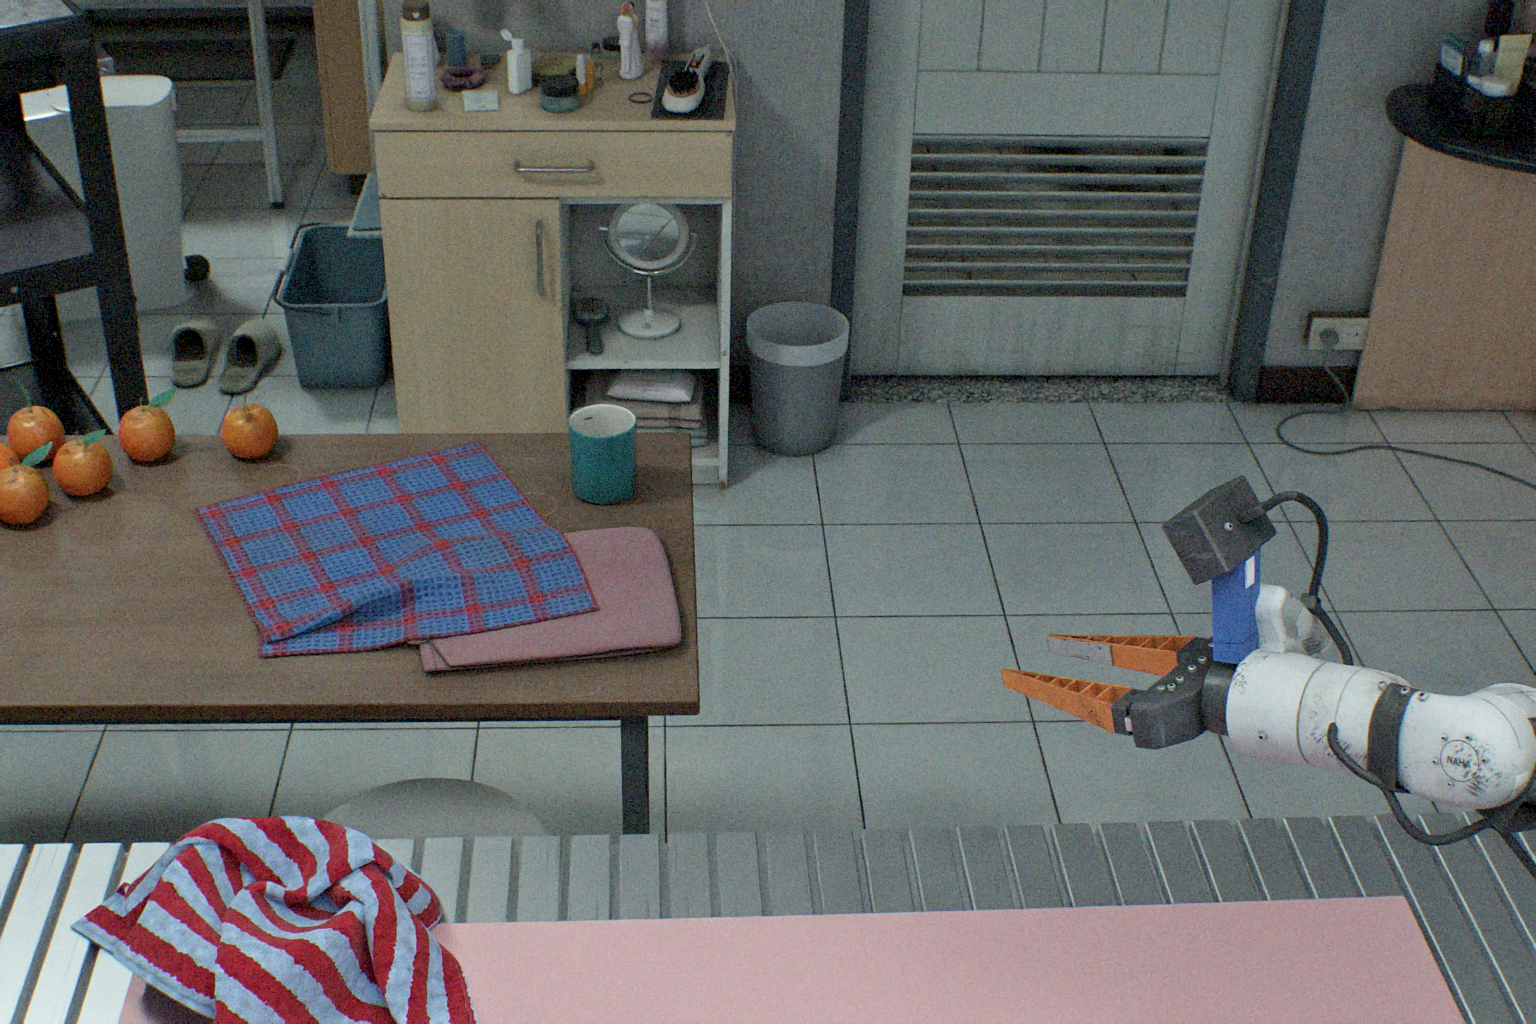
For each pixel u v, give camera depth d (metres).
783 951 1.622
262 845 1.612
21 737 2.989
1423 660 3.267
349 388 3.987
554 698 1.930
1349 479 3.779
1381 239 3.857
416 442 2.357
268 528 2.177
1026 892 1.692
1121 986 1.597
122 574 2.096
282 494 2.240
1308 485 3.755
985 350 4.050
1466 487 3.766
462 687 1.941
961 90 3.734
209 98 5.437
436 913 1.630
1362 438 3.922
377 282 4.264
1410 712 1.173
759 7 3.532
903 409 3.971
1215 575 1.233
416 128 3.229
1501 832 1.152
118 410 3.079
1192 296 4.005
